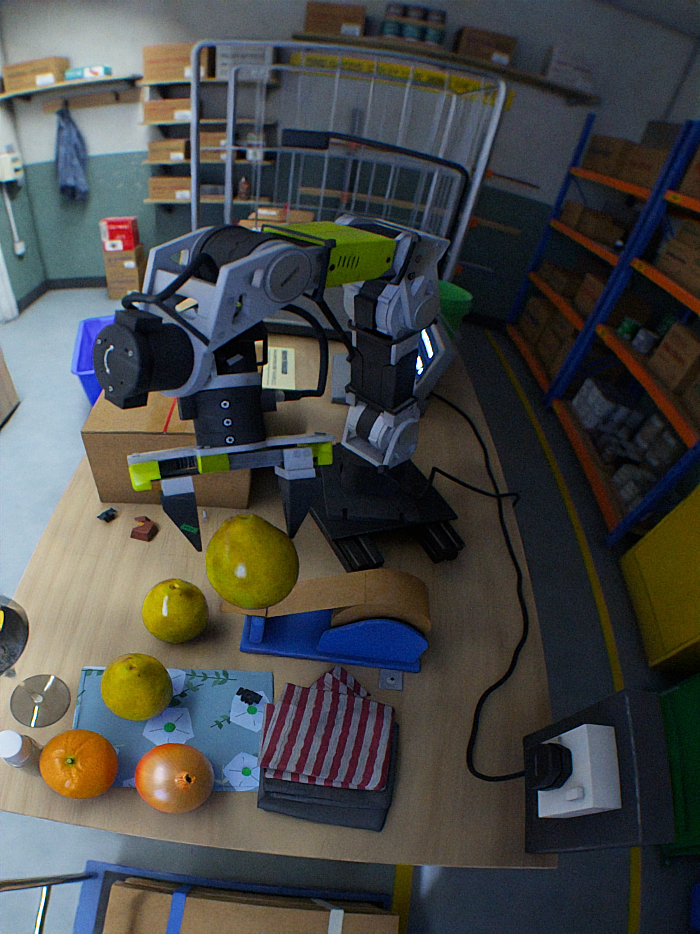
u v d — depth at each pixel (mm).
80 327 1956
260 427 345
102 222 2177
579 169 1320
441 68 1003
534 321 2437
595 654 1597
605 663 1582
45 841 1276
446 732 559
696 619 1340
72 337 2492
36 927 761
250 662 591
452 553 653
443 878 1258
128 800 515
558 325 2196
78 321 2608
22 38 858
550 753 405
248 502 687
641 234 1136
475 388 2357
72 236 2466
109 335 259
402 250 270
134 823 504
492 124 564
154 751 479
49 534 673
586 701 1512
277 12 790
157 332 259
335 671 584
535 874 1258
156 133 1674
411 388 470
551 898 1223
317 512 642
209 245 237
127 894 866
